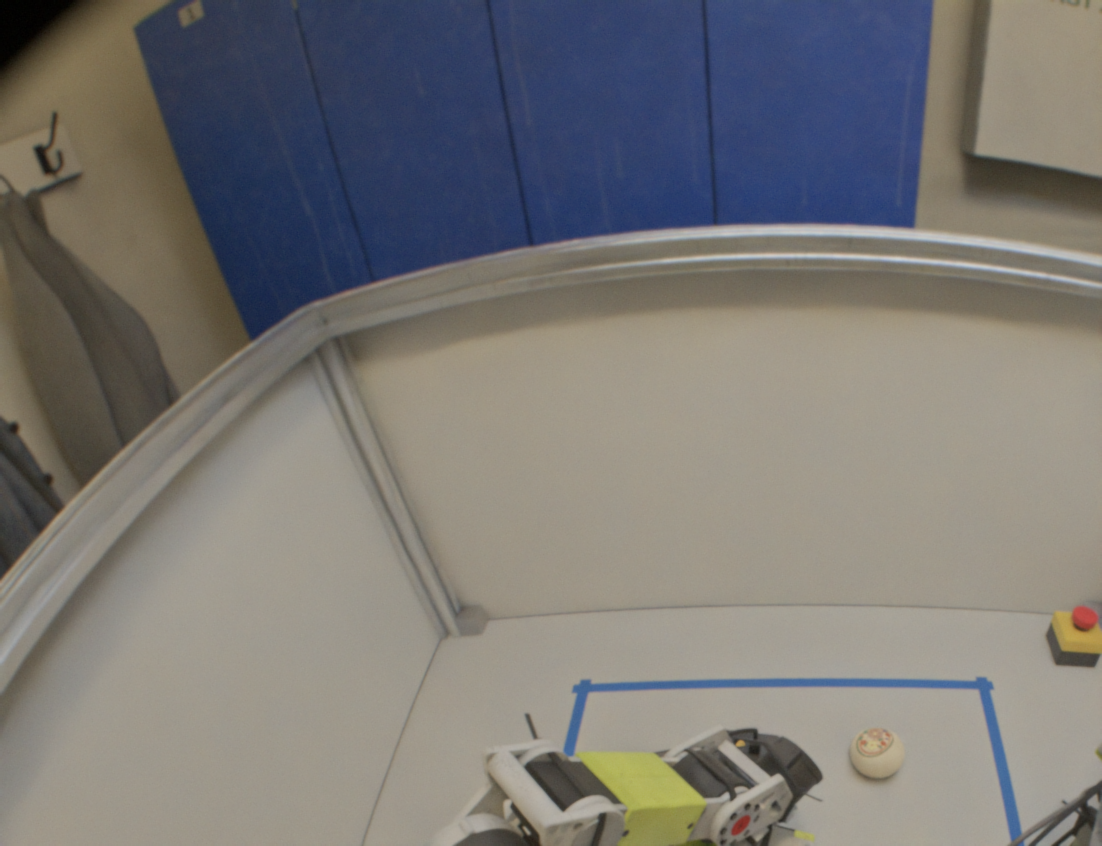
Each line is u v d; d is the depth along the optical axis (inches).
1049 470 30.50
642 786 17.37
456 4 15.89
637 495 32.37
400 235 27.55
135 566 15.42
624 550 35.53
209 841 20.30
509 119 22.53
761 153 25.60
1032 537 34.39
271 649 23.35
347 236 26.75
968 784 32.68
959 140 33.78
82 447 23.32
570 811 14.76
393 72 18.51
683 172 26.49
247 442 19.57
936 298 23.11
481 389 26.15
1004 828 31.39
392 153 22.84
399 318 22.24
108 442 23.97
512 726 34.86
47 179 13.18
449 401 26.44
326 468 25.11
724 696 35.64
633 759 18.45
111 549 14.24
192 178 19.90
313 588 25.73
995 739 34.11
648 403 27.74
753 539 35.16
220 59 14.06
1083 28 21.86
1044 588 37.61
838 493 32.51
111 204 18.81
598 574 36.96
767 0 17.76
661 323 24.22
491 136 23.25
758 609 39.25
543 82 20.92
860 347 25.39
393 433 27.44
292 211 24.25
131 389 23.81
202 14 11.06
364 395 24.90
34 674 12.06
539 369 25.65
